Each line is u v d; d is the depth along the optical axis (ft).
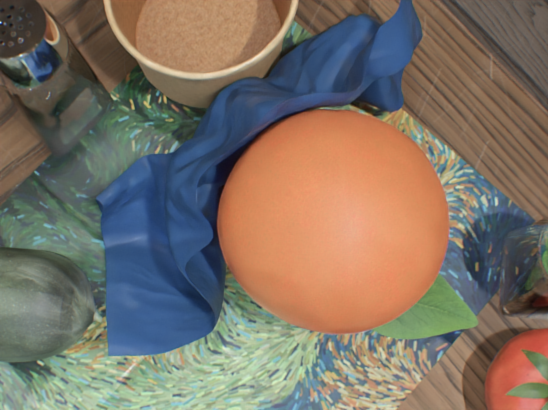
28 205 1.812
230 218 1.530
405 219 1.476
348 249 1.451
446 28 1.890
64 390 1.740
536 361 1.605
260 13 1.862
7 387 1.741
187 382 1.743
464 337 1.762
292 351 1.754
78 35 1.888
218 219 1.576
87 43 1.884
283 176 1.482
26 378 1.744
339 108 1.851
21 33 1.524
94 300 1.774
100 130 1.843
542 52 4.540
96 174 1.825
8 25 1.528
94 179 1.823
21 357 1.641
